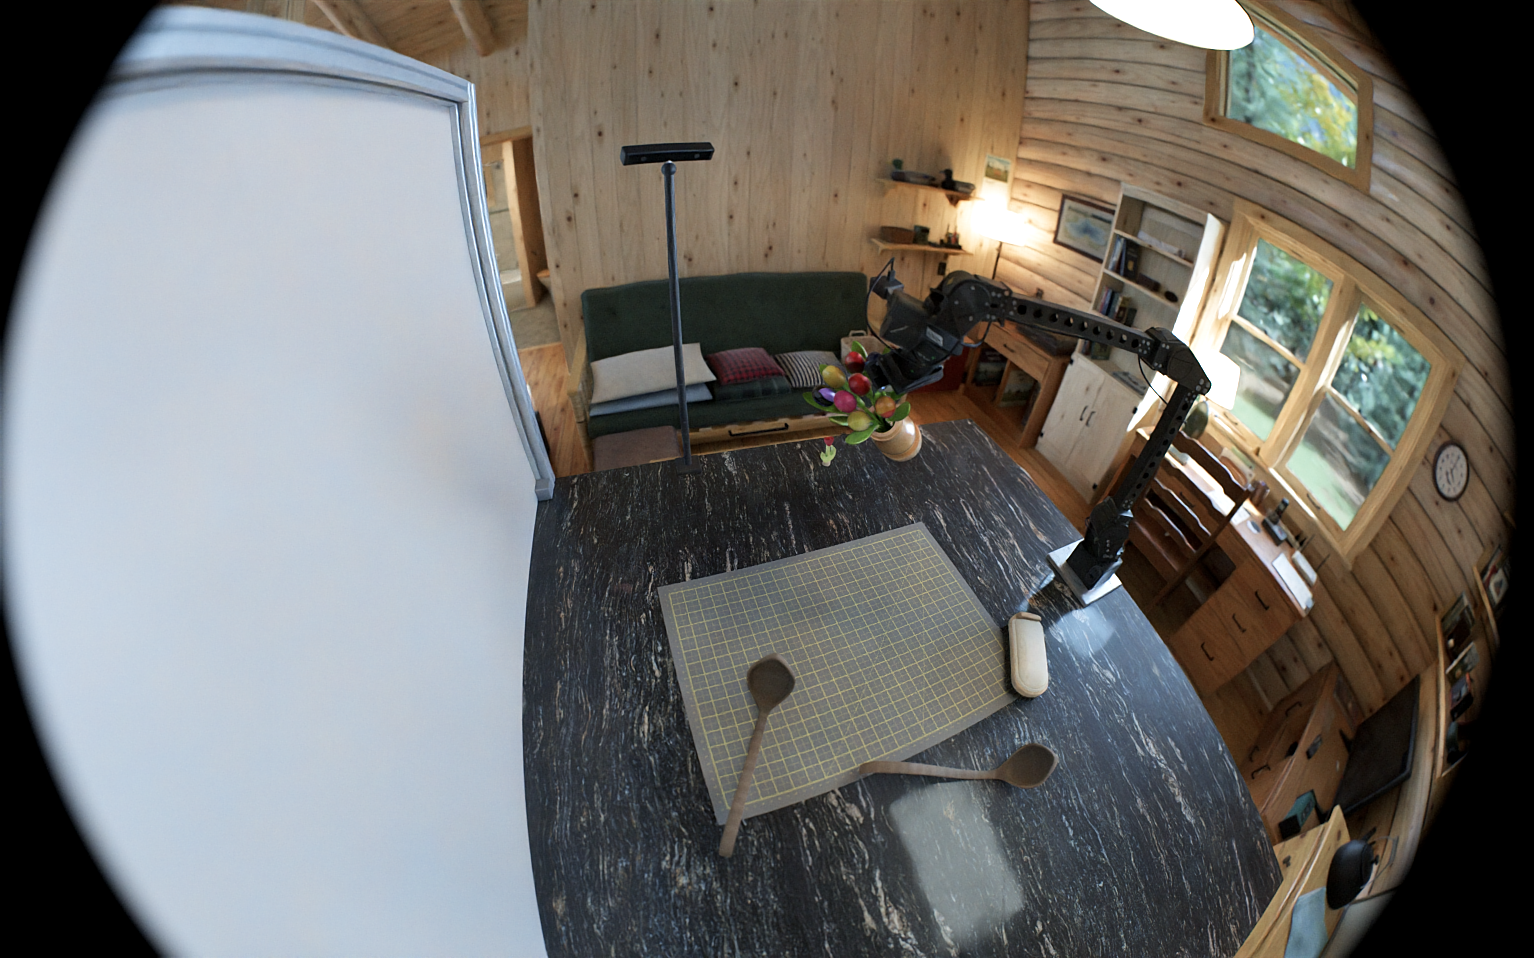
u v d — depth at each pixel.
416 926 0.158
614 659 0.699
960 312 0.524
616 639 0.729
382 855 0.179
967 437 1.231
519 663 0.657
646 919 0.377
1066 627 0.730
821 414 2.483
